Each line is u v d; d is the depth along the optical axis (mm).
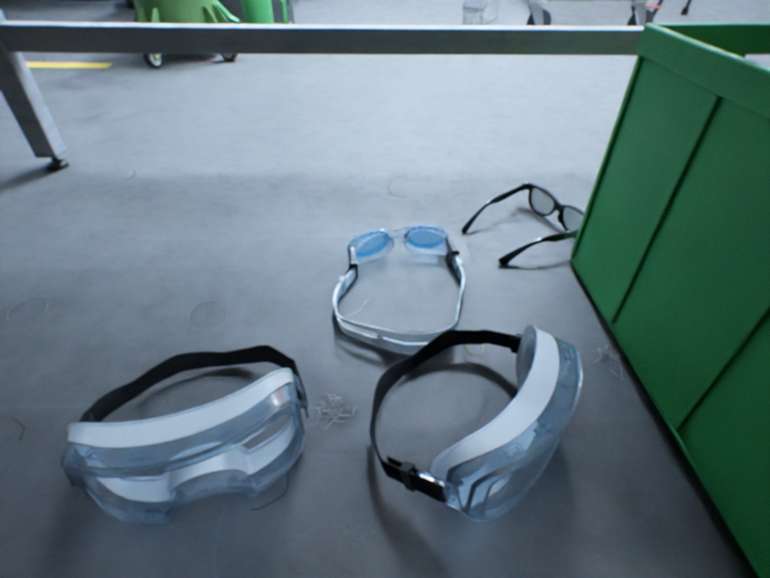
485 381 487
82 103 1157
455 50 761
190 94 1225
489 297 593
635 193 492
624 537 366
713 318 384
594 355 517
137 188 812
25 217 731
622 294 514
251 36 735
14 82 759
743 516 357
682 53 410
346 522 373
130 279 613
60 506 380
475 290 604
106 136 994
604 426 446
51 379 482
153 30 724
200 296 588
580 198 803
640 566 350
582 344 530
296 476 403
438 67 1469
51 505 381
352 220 736
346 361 506
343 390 476
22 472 402
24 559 349
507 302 586
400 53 761
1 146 944
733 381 364
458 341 502
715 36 469
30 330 537
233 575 342
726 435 372
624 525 373
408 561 351
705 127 387
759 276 338
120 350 514
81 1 2376
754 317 338
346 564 349
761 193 335
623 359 513
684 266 418
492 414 455
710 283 386
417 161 912
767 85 325
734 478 365
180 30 726
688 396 415
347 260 652
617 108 1181
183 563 348
